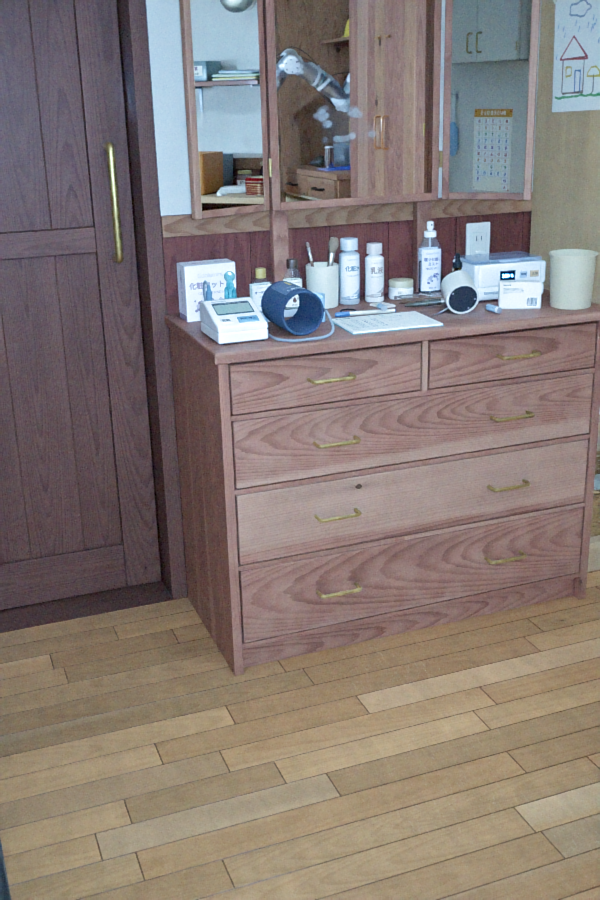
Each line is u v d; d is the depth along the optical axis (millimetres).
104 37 2295
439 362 2249
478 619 2528
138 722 2147
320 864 1735
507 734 2072
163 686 2276
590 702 2172
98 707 2204
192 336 2194
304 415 2171
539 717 2126
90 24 2276
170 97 2293
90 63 2301
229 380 2098
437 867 1721
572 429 2437
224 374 2077
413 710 2162
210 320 2130
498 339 2286
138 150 2299
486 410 2332
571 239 2542
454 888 1674
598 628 2470
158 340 2442
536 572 2532
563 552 2543
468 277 2337
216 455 2182
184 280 2304
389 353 2198
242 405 2112
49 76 2288
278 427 2157
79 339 2492
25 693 2264
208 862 1747
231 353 2046
